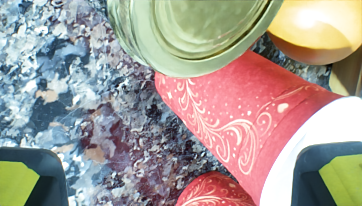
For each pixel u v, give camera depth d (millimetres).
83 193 387
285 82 322
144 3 223
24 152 94
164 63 245
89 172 381
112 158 387
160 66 245
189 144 430
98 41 334
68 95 339
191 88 345
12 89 313
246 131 314
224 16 256
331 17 348
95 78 346
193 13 244
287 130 296
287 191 352
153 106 388
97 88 350
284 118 302
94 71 343
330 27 350
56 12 307
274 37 374
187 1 238
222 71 337
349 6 349
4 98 313
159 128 402
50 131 344
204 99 337
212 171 463
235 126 319
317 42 356
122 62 353
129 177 407
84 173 378
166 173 430
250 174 311
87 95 348
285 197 348
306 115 296
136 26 226
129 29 227
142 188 422
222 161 337
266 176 298
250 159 309
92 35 329
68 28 317
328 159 92
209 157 453
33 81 319
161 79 366
